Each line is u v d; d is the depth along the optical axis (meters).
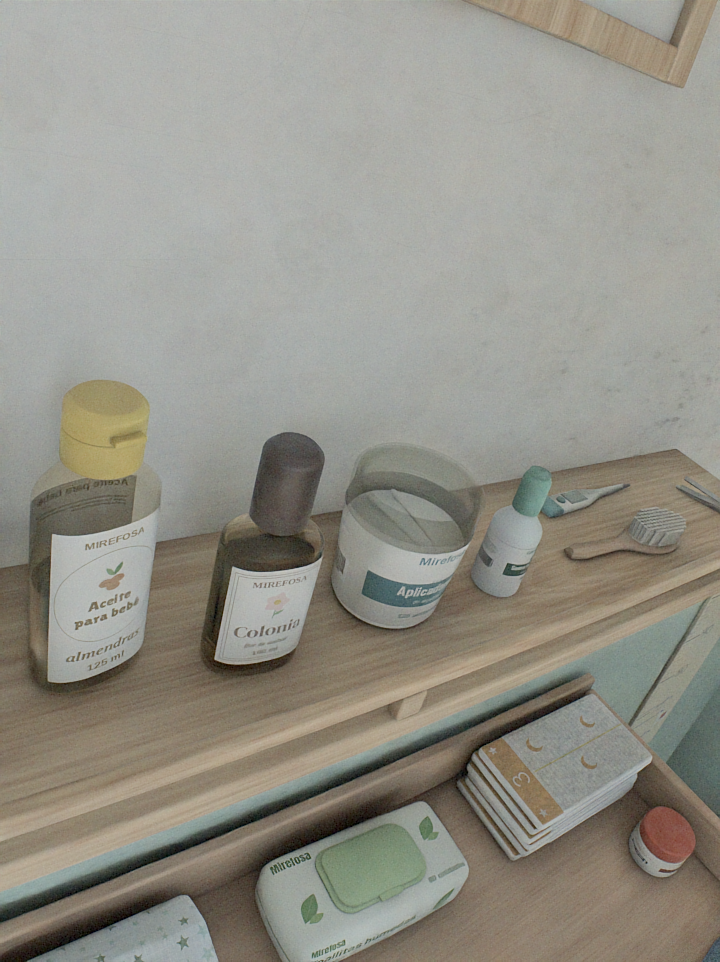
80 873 0.583
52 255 0.322
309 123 0.363
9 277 0.315
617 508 0.652
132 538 0.311
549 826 0.783
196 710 0.351
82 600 0.307
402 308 0.466
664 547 0.603
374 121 0.383
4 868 0.261
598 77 0.458
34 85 0.281
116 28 0.288
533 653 0.458
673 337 0.683
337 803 0.720
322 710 0.337
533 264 0.516
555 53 0.428
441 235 0.453
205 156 0.340
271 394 0.441
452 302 0.489
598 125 0.481
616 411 0.692
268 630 0.364
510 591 0.496
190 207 0.350
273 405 0.446
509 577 0.487
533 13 0.380
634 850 0.832
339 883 0.648
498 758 0.810
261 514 0.336
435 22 0.372
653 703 1.330
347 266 0.424
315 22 0.336
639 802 0.911
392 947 0.674
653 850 0.809
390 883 0.662
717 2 0.484
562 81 0.443
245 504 0.475
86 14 0.278
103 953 0.536
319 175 0.382
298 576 0.355
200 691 0.361
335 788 0.729
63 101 0.291
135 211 0.335
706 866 0.847
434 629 0.452
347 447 0.503
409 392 0.511
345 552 0.426
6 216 0.301
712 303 0.695
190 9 0.301
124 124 0.311
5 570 0.387
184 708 0.349
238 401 0.429
